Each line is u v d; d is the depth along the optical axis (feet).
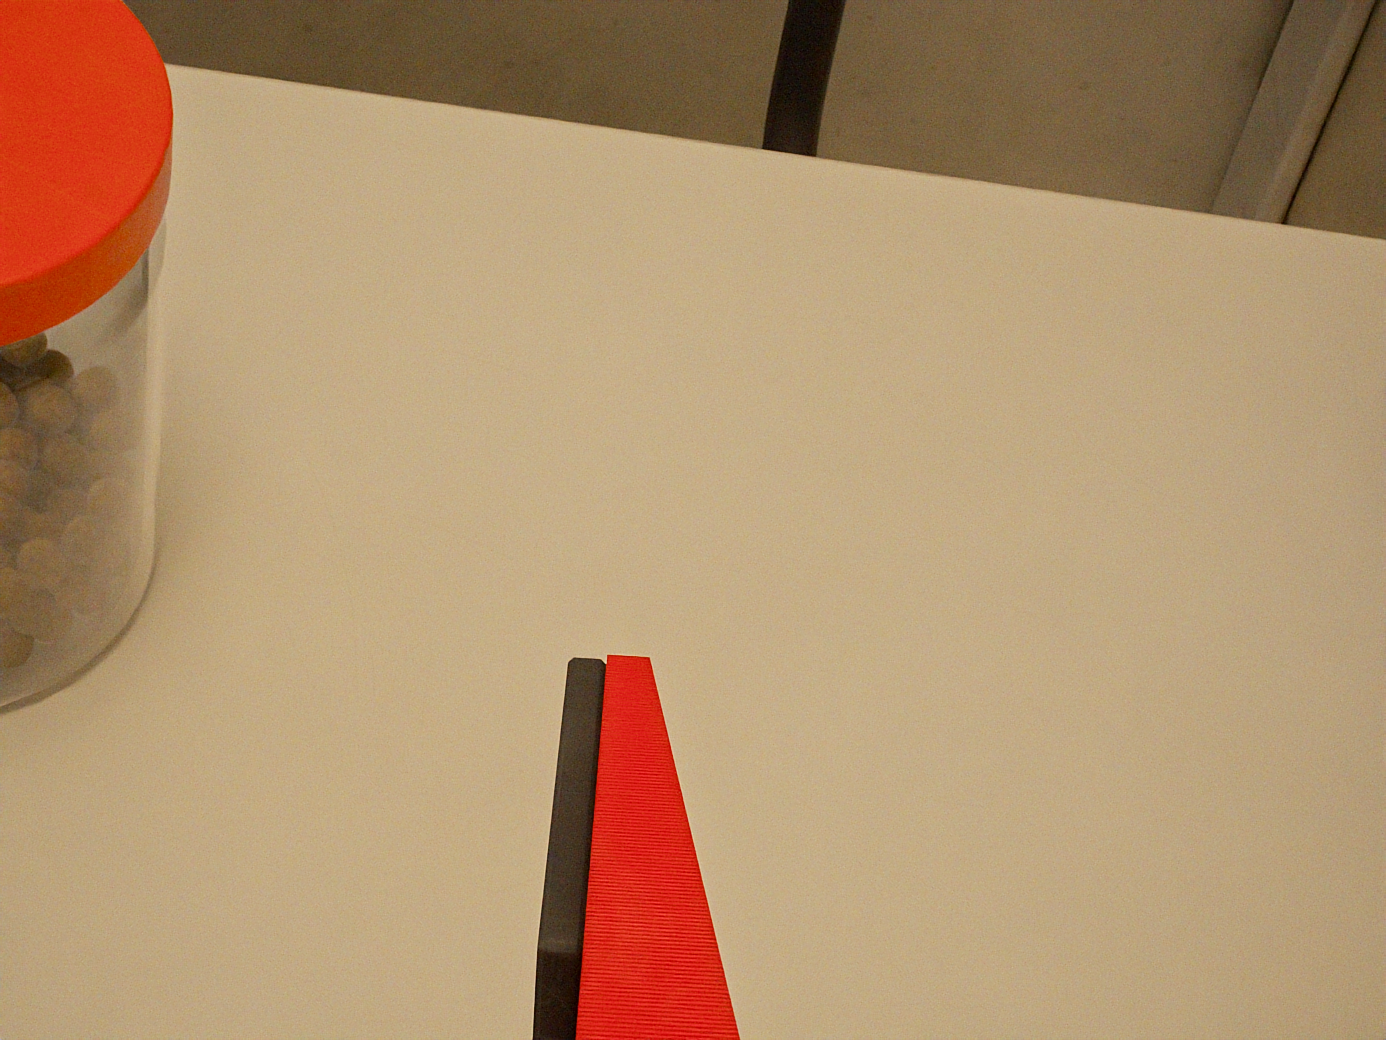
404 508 1.997
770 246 2.171
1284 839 1.936
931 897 1.878
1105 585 2.035
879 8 4.889
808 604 1.994
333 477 2.005
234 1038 1.764
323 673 1.916
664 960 0.444
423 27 4.982
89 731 1.870
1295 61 4.668
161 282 2.081
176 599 1.934
